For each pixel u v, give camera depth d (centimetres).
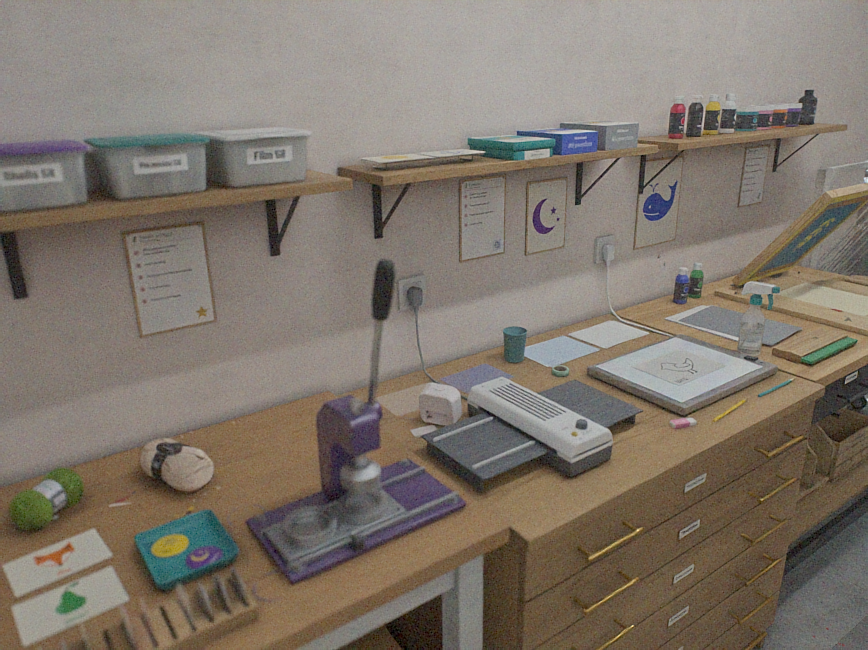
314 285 162.4
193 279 144.7
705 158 239.1
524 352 191.1
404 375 183.3
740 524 168.6
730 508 163.0
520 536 119.4
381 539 113.6
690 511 151.8
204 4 132.2
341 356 172.2
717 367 177.7
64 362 134.5
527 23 178.6
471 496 130.4
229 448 144.8
